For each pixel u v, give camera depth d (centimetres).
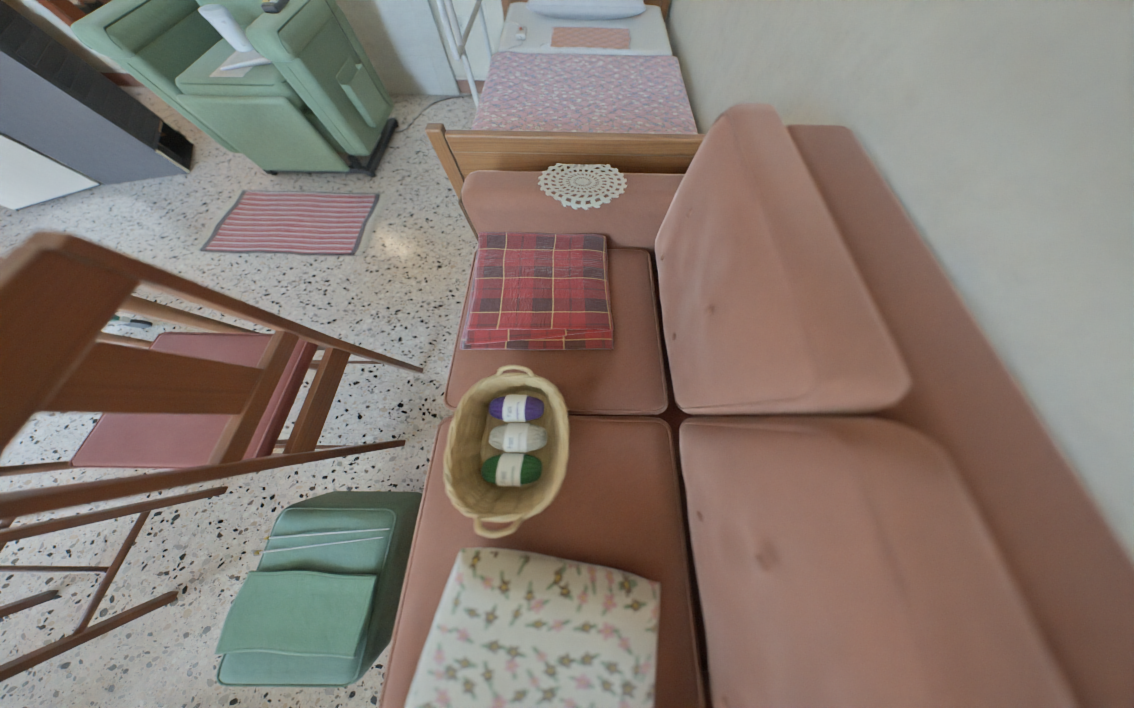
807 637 24.9
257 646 54.1
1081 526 23.5
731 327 36.4
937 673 17.6
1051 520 23.6
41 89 113.2
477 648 36.3
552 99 104.7
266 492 92.3
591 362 66.2
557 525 52.6
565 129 97.0
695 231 49.6
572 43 124.1
